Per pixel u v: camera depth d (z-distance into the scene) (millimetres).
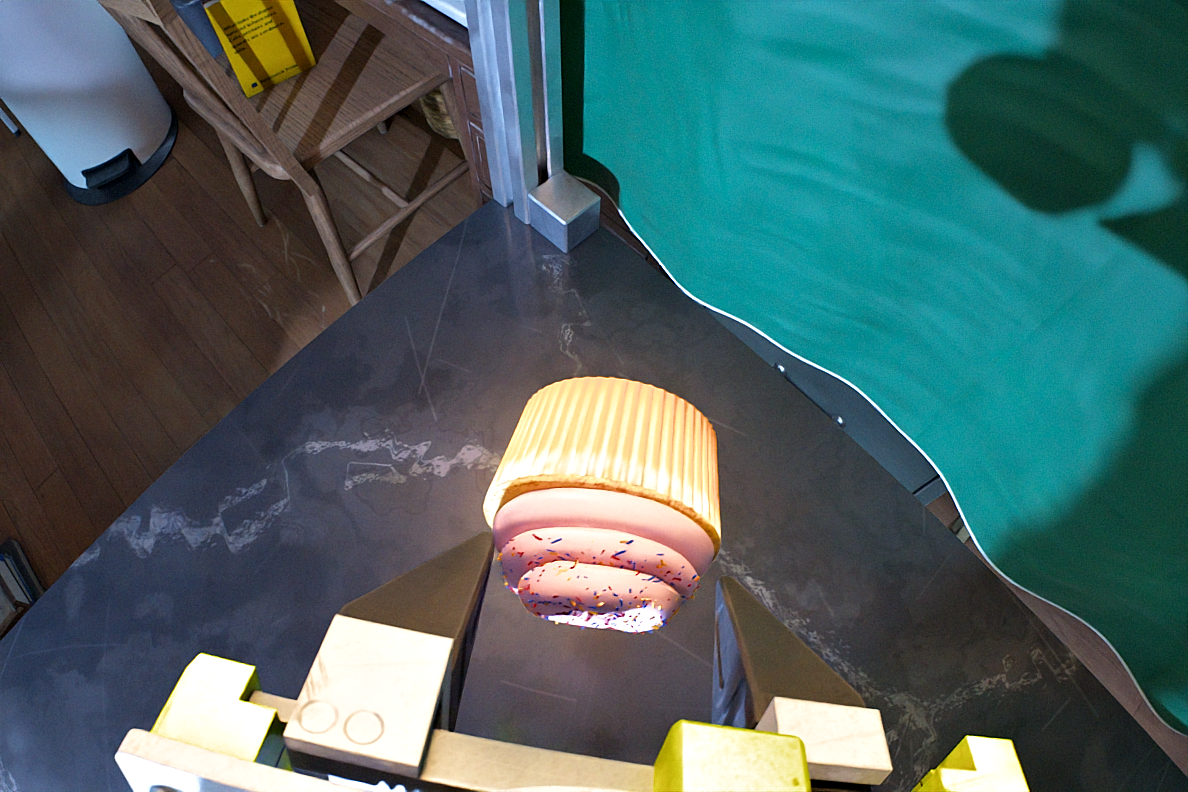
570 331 491
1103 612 410
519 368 482
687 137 381
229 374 1404
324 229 1184
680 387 480
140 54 1729
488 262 507
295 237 1510
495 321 492
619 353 487
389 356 483
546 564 161
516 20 345
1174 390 258
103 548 436
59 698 404
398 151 1590
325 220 1168
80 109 1315
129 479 1329
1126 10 181
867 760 123
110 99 1360
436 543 444
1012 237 294
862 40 263
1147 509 305
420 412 470
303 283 1473
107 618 422
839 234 368
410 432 466
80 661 412
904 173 307
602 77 423
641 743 411
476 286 501
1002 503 409
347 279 1316
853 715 131
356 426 466
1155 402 270
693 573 169
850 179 331
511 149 447
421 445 463
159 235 1514
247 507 448
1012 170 269
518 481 165
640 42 360
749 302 472
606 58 405
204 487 451
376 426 467
